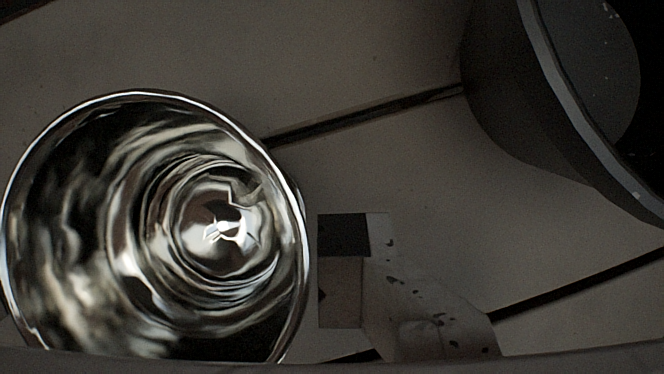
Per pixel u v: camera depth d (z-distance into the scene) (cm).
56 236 9.6
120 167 10.7
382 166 18.4
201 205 16.0
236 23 18.5
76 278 10.0
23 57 18.8
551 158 12.1
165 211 15.3
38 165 8.4
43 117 18.7
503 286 18.3
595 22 17.9
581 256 18.2
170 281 14.1
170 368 5.1
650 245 18.1
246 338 9.8
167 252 15.1
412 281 7.6
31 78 18.8
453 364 5.2
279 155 18.5
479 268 18.3
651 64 17.1
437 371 5.1
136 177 11.7
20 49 18.8
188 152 11.8
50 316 8.8
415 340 6.4
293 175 18.5
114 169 10.6
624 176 7.8
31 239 8.8
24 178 8.2
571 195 18.2
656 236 18.1
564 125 8.2
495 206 18.3
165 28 18.6
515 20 8.2
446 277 18.4
